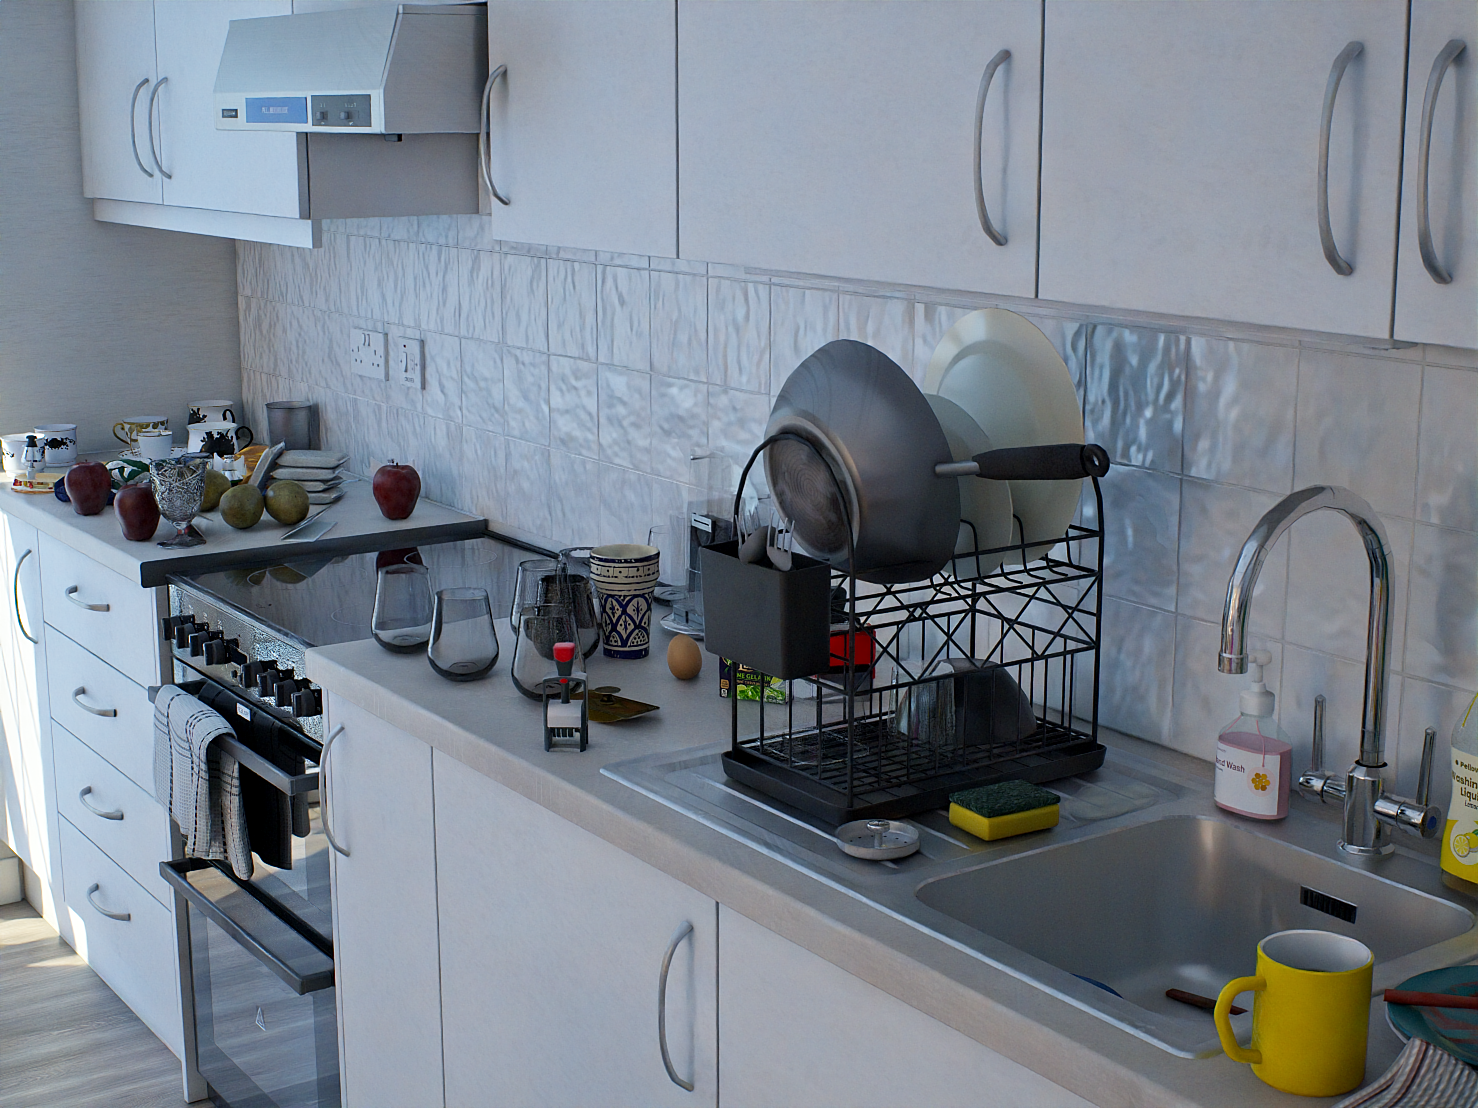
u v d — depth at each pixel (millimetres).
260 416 4338
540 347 3336
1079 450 1869
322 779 2691
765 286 2814
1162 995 2065
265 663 2931
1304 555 2106
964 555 2078
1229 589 1807
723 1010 2018
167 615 3268
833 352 2063
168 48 3669
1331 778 1992
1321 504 1837
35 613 3820
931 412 2001
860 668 2473
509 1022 2404
